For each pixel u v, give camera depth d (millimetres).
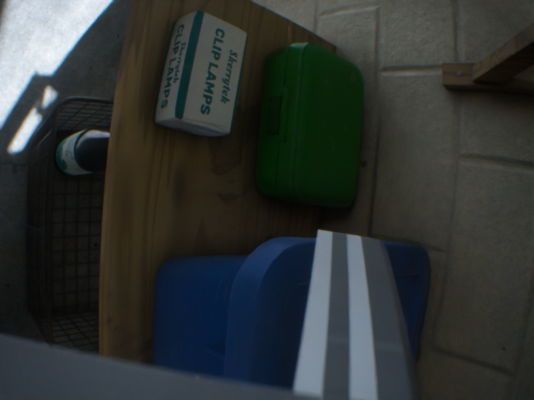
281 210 556
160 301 439
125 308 436
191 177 446
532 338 408
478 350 464
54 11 577
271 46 462
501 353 441
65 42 622
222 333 347
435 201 482
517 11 327
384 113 511
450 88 424
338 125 478
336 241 80
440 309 498
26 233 698
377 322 56
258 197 521
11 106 602
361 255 75
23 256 712
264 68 466
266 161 483
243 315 286
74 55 646
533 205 386
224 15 402
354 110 492
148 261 440
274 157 470
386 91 501
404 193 513
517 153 388
